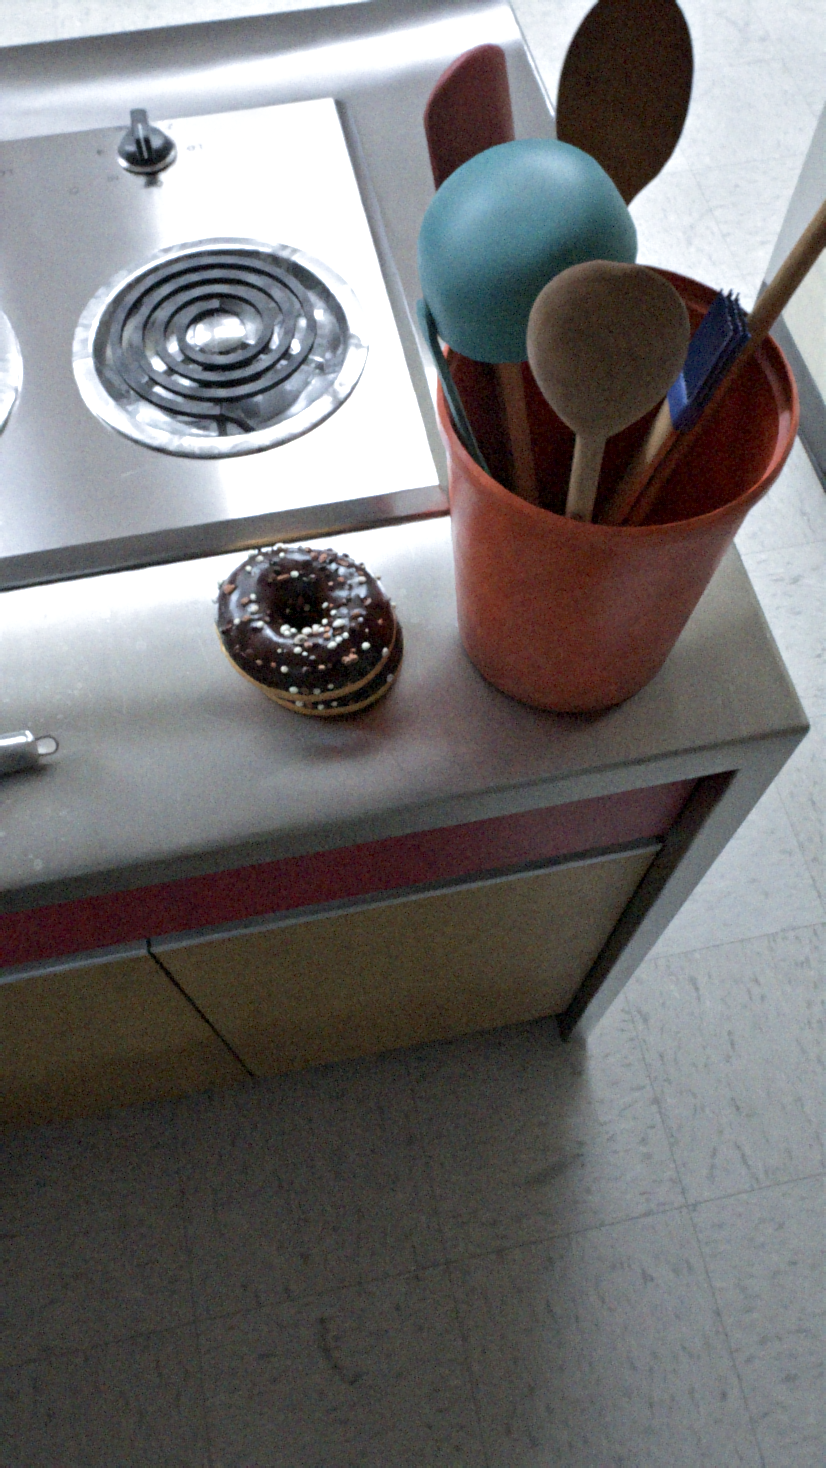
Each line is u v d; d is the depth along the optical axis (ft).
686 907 4.983
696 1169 4.491
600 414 1.192
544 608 1.702
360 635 1.848
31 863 1.906
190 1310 4.259
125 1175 4.474
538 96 2.837
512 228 1.208
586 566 1.561
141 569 2.180
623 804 2.387
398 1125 4.563
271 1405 4.119
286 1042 3.826
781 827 5.158
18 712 2.037
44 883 1.908
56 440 2.270
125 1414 4.105
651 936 3.250
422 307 1.330
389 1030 4.017
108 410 2.291
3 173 2.634
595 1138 4.543
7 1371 4.166
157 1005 3.041
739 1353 4.200
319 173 2.639
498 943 3.227
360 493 2.212
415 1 3.017
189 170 2.642
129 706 2.043
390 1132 4.551
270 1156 4.508
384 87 2.851
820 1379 4.162
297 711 2.011
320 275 2.468
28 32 7.842
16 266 2.496
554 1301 4.276
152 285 2.418
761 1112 4.590
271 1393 4.137
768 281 6.248
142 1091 4.055
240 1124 4.563
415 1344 4.210
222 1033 3.502
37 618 2.128
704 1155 4.515
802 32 7.870
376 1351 4.199
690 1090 4.629
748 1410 4.117
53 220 2.563
